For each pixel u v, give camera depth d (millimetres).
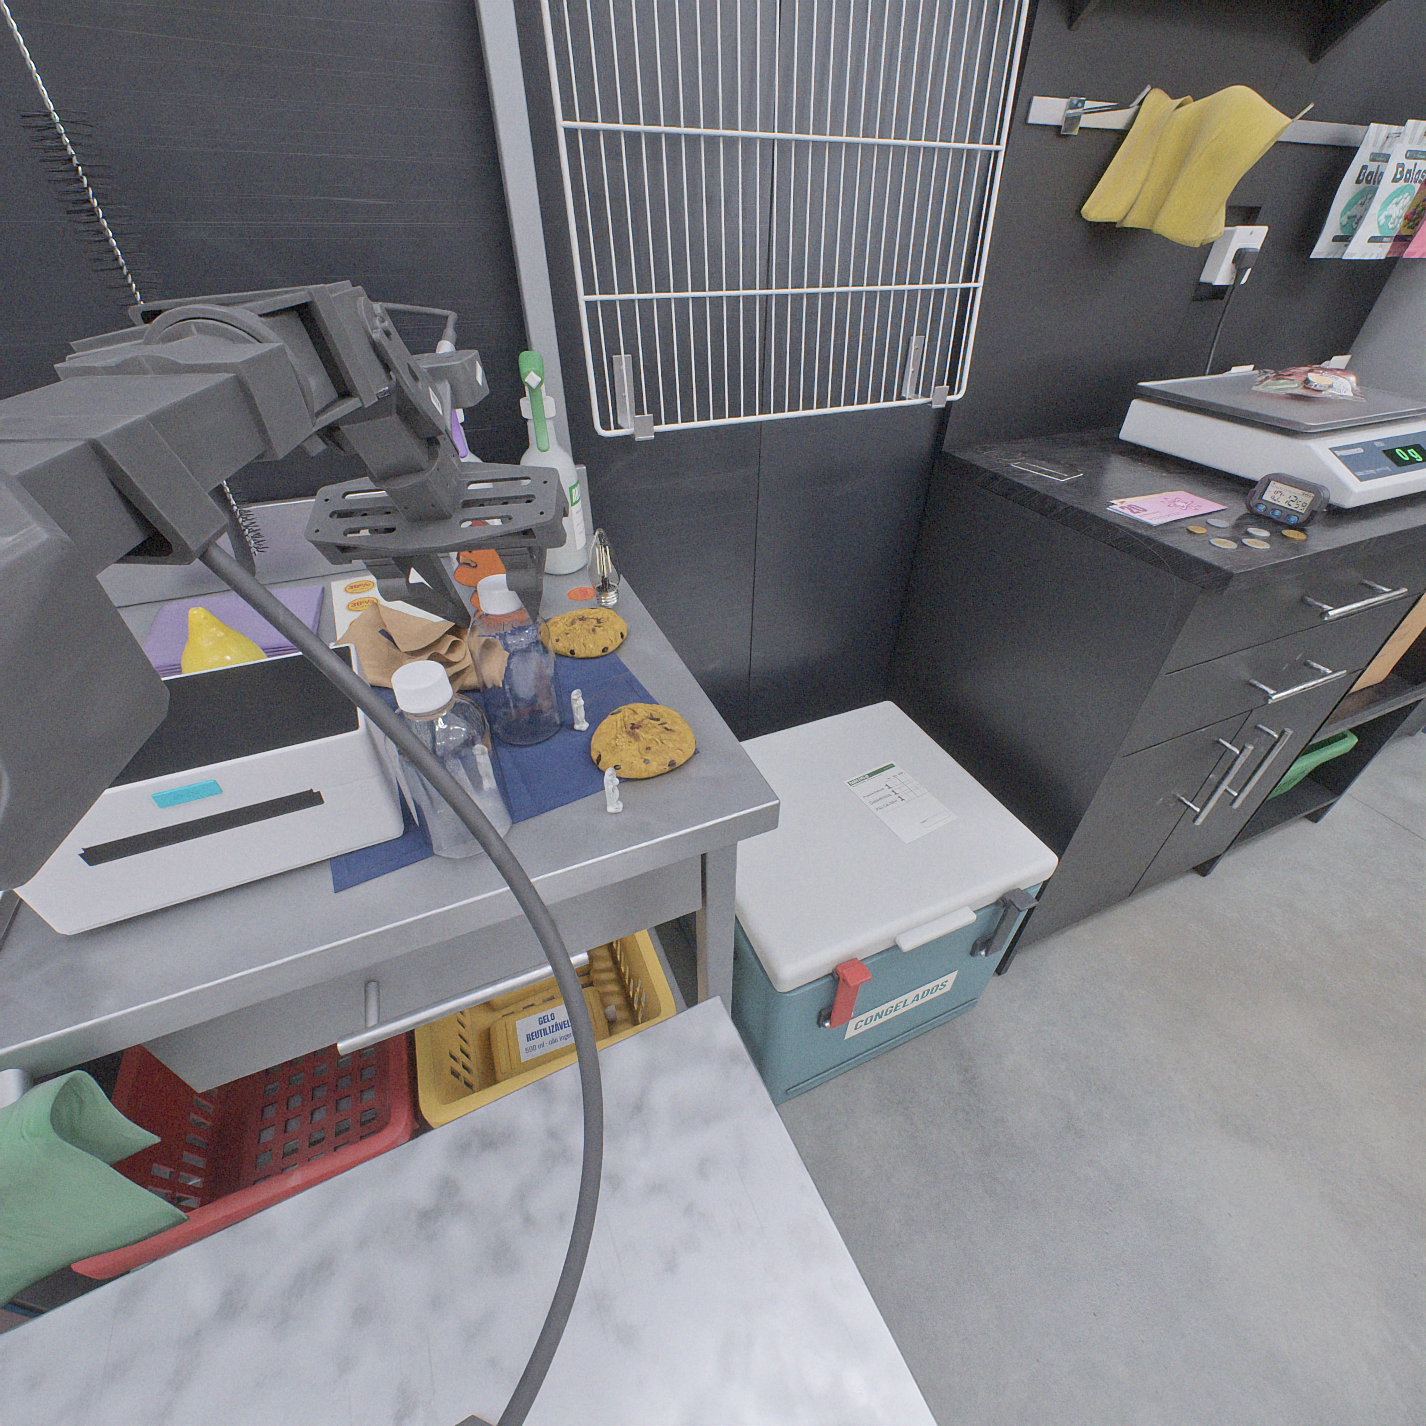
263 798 384
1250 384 1011
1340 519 808
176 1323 331
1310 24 870
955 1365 812
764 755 1080
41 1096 338
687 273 756
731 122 691
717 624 1070
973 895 868
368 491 392
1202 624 763
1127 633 813
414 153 607
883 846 927
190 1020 373
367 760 401
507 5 549
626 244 716
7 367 580
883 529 1098
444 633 618
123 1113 697
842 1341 328
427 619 626
